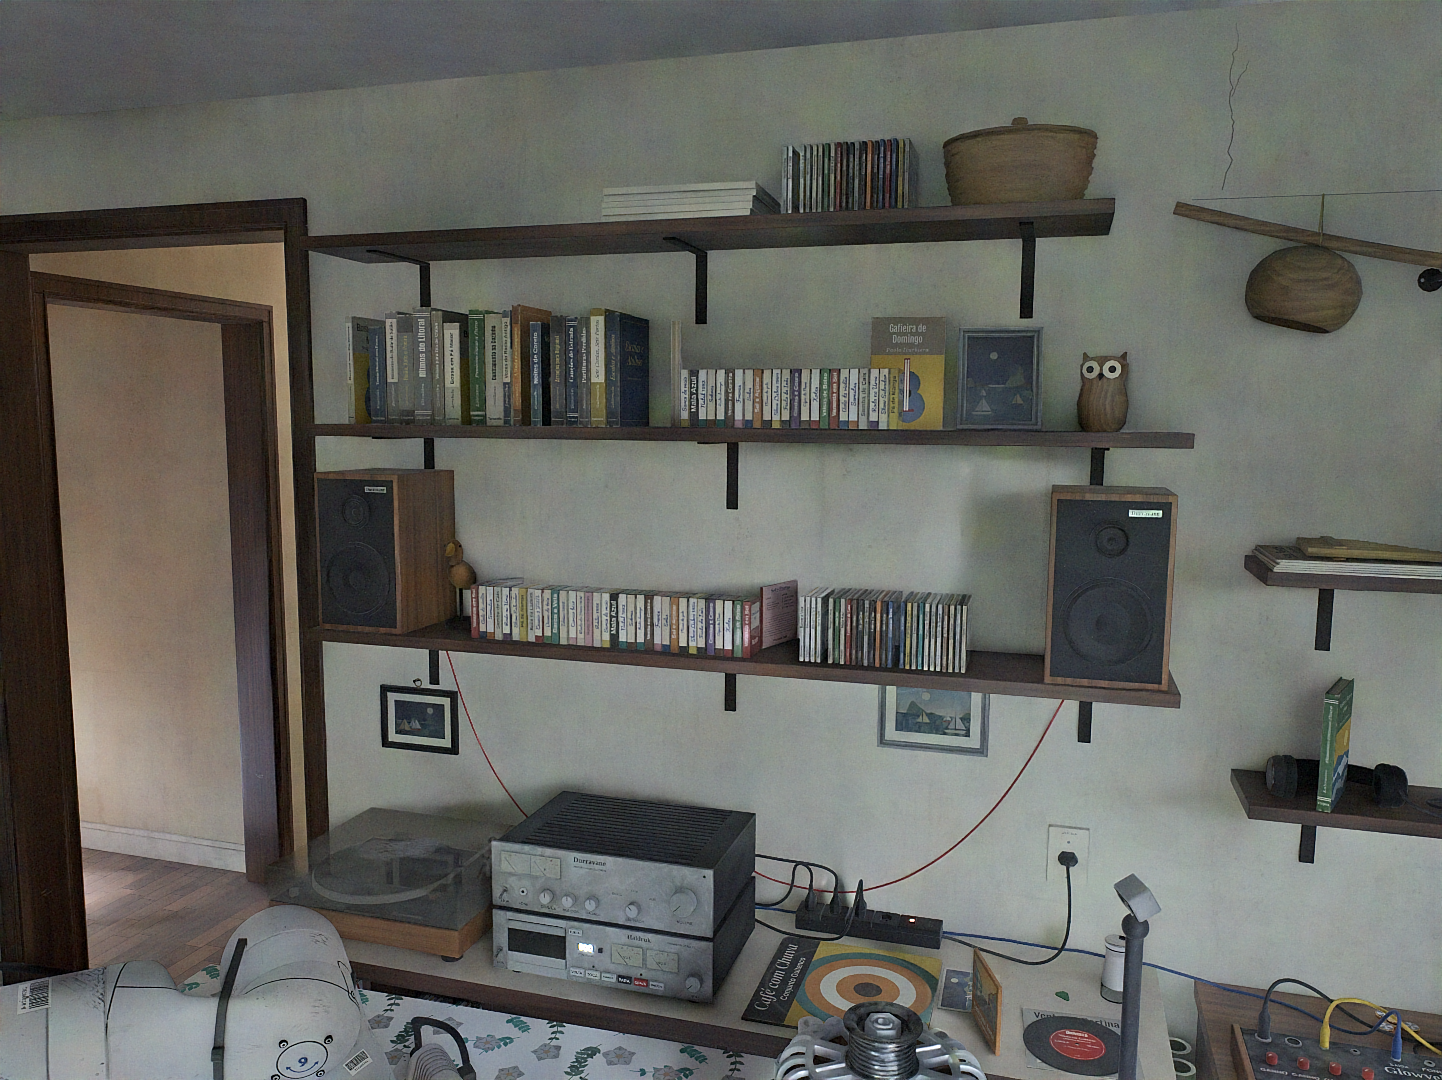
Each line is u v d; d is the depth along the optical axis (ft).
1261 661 6.573
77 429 14.009
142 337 13.550
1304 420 6.362
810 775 7.488
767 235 6.612
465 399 7.265
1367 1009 6.497
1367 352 6.230
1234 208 6.347
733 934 6.723
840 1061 4.551
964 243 6.808
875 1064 4.432
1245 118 6.280
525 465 7.860
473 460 7.978
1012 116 6.644
